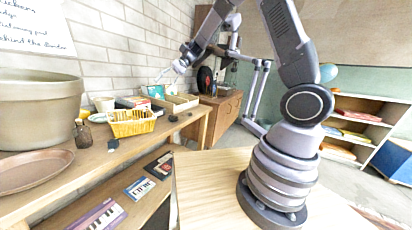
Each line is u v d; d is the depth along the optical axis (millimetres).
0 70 459
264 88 2345
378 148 1719
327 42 1873
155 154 1210
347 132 1928
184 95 1145
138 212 759
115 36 750
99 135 542
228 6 402
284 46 308
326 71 1735
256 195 386
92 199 801
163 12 981
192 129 1507
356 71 1842
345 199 1346
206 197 430
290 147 318
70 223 695
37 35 539
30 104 372
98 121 606
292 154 321
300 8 1894
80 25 627
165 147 1324
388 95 1798
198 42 499
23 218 301
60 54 593
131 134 570
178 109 879
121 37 777
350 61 1838
